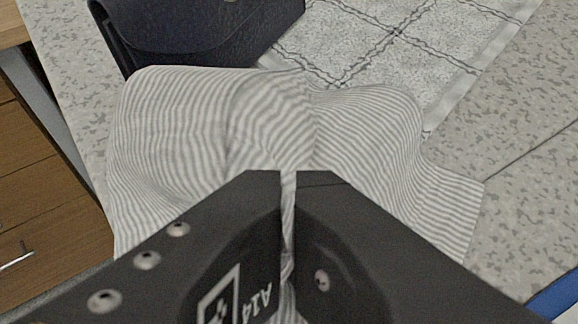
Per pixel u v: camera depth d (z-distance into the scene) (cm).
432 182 16.1
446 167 16.7
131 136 11.7
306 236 8.0
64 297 5.4
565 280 13.9
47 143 71.6
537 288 14.0
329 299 7.7
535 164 17.0
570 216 15.6
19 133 67.3
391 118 14.0
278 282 8.7
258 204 8.2
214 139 10.3
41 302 103.0
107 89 19.4
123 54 14.4
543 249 14.8
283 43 20.8
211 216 7.6
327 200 8.4
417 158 16.2
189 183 10.4
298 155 10.4
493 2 22.8
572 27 22.2
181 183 10.5
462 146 17.5
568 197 16.1
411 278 5.8
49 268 96.1
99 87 19.5
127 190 12.9
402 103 14.5
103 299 5.2
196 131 10.5
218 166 10.2
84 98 19.1
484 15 22.1
